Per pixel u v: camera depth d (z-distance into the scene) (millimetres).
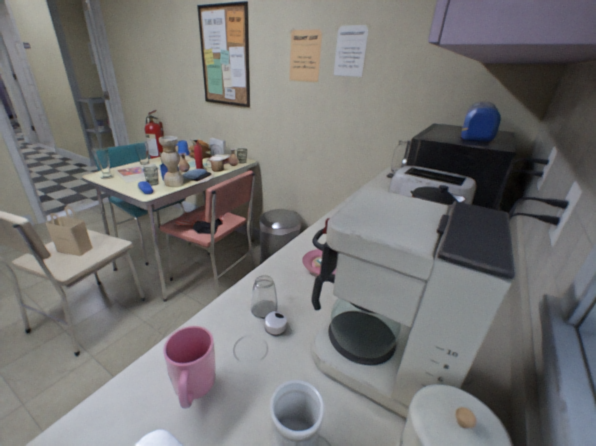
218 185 1664
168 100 2715
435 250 378
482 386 554
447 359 405
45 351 1625
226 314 686
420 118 1644
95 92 4125
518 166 1485
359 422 489
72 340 1558
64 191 3532
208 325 655
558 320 446
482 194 1158
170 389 526
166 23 2391
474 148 1116
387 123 1748
